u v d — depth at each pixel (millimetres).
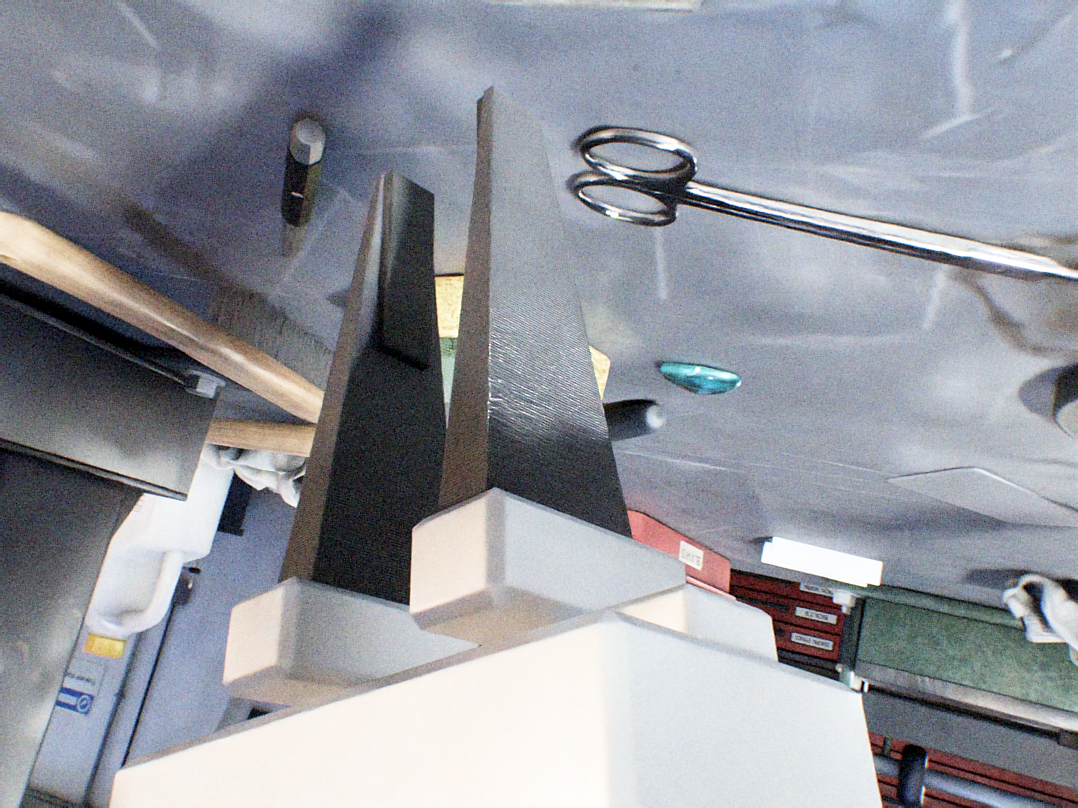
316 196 343
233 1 238
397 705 97
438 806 89
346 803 98
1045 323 307
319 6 231
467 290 129
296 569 131
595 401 132
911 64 202
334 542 132
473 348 123
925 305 313
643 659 83
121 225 431
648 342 413
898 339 345
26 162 384
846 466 543
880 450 494
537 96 245
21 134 357
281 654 121
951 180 240
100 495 646
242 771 112
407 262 157
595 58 224
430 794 90
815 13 194
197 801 117
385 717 98
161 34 262
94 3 256
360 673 127
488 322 123
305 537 133
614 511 124
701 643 90
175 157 341
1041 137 217
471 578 100
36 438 617
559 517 108
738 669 91
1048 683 931
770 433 512
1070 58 192
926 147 229
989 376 361
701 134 244
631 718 79
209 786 116
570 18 212
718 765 85
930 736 1036
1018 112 210
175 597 4427
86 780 4402
